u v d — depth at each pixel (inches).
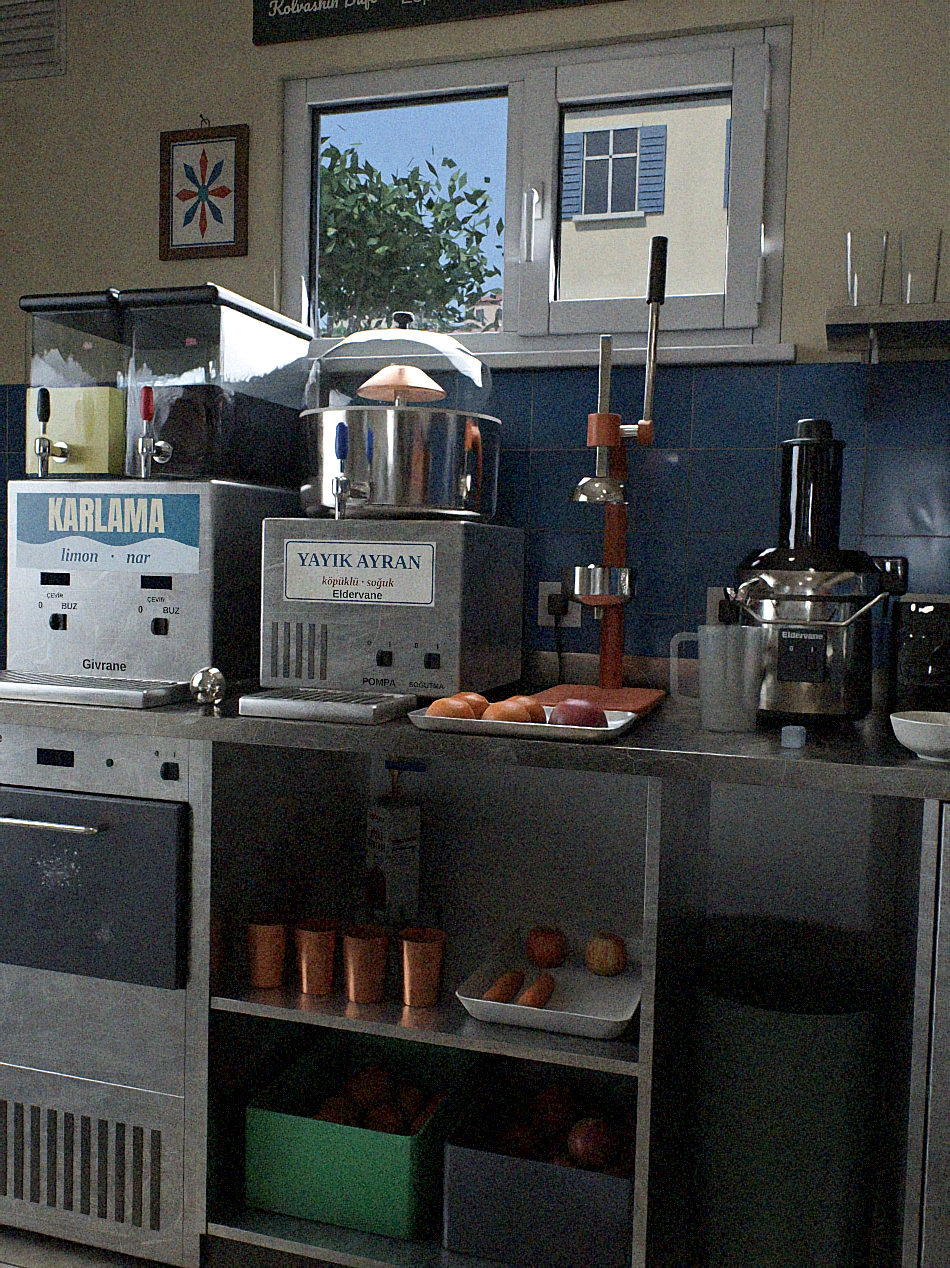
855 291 78.97
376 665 72.19
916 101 77.29
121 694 69.43
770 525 81.05
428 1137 69.69
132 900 69.72
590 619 85.26
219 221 93.07
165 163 93.97
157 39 94.46
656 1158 63.77
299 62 90.73
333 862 84.96
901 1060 64.54
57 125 97.70
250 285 92.86
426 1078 84.07
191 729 66.93
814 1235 62.34
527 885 87.41
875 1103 63.55
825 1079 61.56
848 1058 61.77
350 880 88.08
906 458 78.15
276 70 91.36
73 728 69.40
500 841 87.91
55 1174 73.32
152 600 75.96
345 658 72.81
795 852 81.30
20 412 100.08
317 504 74.07
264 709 66.76
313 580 73.22
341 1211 69.29
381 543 71.70
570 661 85.68
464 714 63.55
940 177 77.04
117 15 95.49
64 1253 73.83
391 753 63.18
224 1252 71.43
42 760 72.28
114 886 70.07
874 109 78.10
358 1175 68.84
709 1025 64.37
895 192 77.93
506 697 79.93
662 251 73.92
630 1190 63.86
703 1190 65.42
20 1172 74.13
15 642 79.43
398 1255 66.80
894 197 77.96
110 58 95.87
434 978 68.08
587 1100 80.44
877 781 55.55
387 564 71.64
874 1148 64.17
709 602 82.50
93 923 70.65
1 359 100.45
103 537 76.89
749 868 82.32
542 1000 66.94
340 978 72.36
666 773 58.64
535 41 84.95
